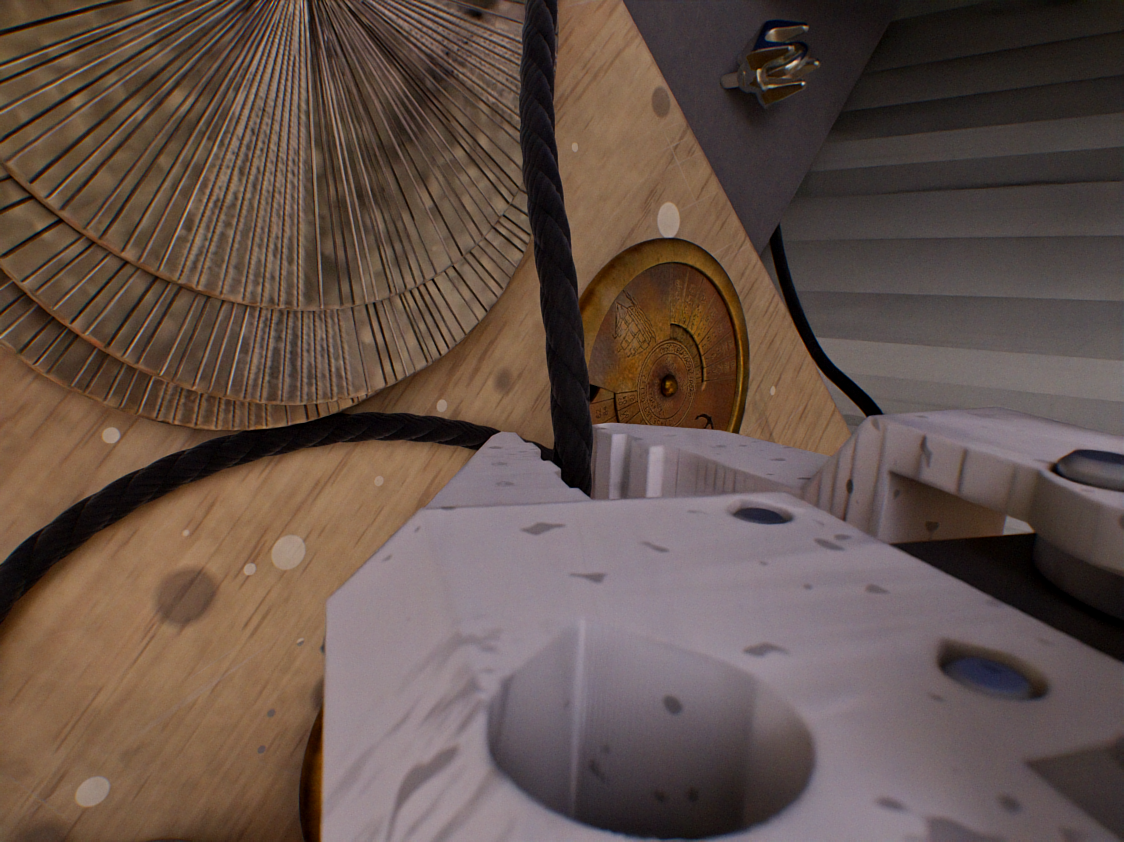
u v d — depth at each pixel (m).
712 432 0.114
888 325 0.503
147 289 0.108
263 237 0.114
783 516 0.054
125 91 0.099
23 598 0.116
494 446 0.104
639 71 0.191
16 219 0.096
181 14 0.103
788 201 0.347
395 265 0.130
